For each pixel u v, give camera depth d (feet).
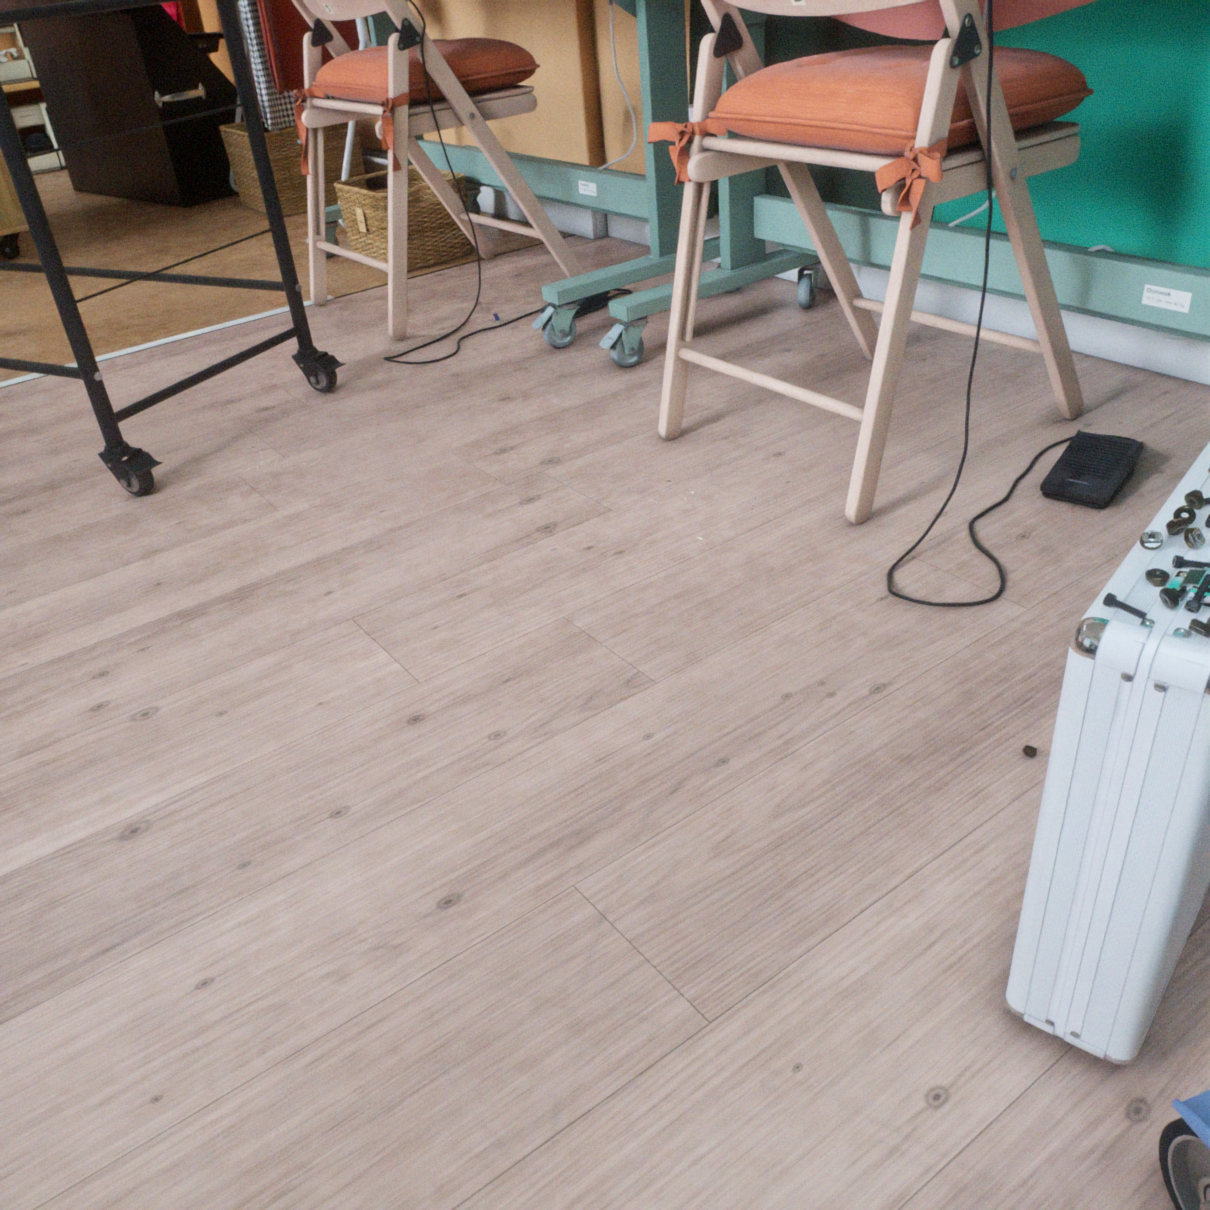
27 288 10.235
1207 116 5.493
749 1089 2.645
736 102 5.077
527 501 5.477
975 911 3.046
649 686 4.072
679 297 5.586
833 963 2.939
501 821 3.522
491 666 4.272
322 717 4.083
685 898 3.180
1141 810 2.176
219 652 4.528
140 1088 2.791
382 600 4.773
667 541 5.003
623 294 8.369
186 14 16.314
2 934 3.285
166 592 5.002
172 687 4.338
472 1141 2.592
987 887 3.116
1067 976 2.509
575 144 9.653
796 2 4.497
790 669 4.087
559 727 3.910
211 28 15.701
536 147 10.163
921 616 4.310
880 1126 2.536
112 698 4.308
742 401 6.347
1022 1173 2.413
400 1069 2.776
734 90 5.080
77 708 4.270
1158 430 5.553
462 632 4.498
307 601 4.822
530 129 10.130
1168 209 5.831
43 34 13.336
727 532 5.027
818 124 4.739
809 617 4.372
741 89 5.048
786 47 7.524
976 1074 2.626
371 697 4.164
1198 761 2.042
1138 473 5.175
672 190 7.389
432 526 5.334
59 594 5.074
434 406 6.702
